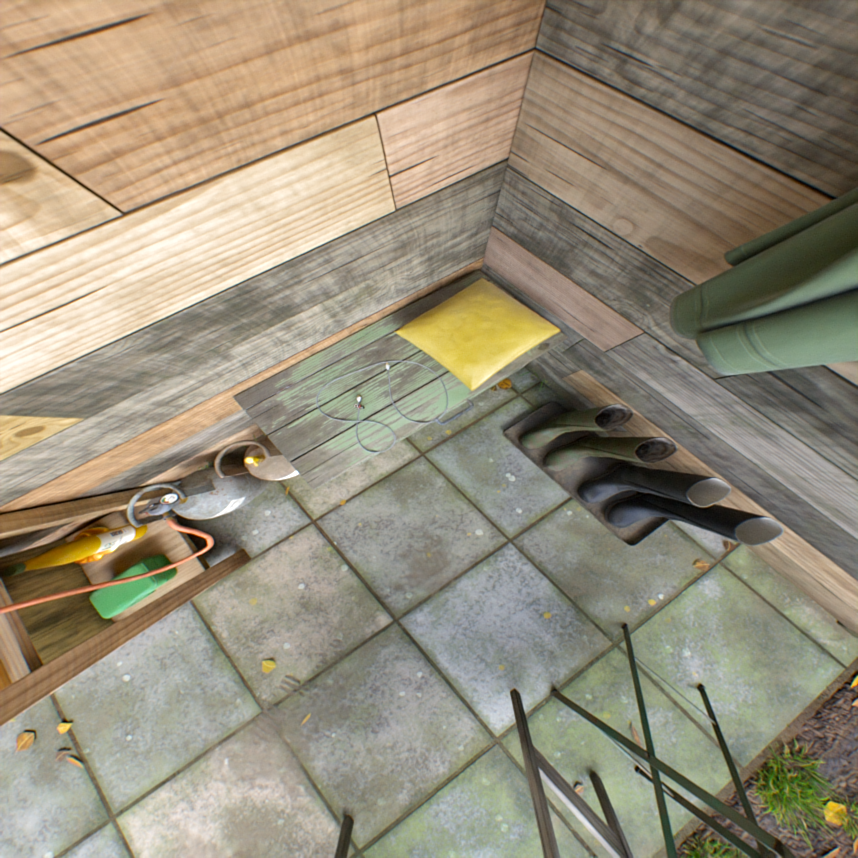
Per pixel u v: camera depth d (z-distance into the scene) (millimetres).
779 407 465
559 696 823
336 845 758
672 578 928
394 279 620
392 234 491
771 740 808
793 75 233
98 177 242
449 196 484
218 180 289
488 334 609
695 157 312
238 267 389
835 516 557
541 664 866
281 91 256
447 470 1038
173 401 581
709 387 537
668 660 865
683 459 800
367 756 809
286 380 691
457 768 799
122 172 247
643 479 832
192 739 825
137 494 710
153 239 304
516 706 797
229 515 1002
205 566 859
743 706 831
